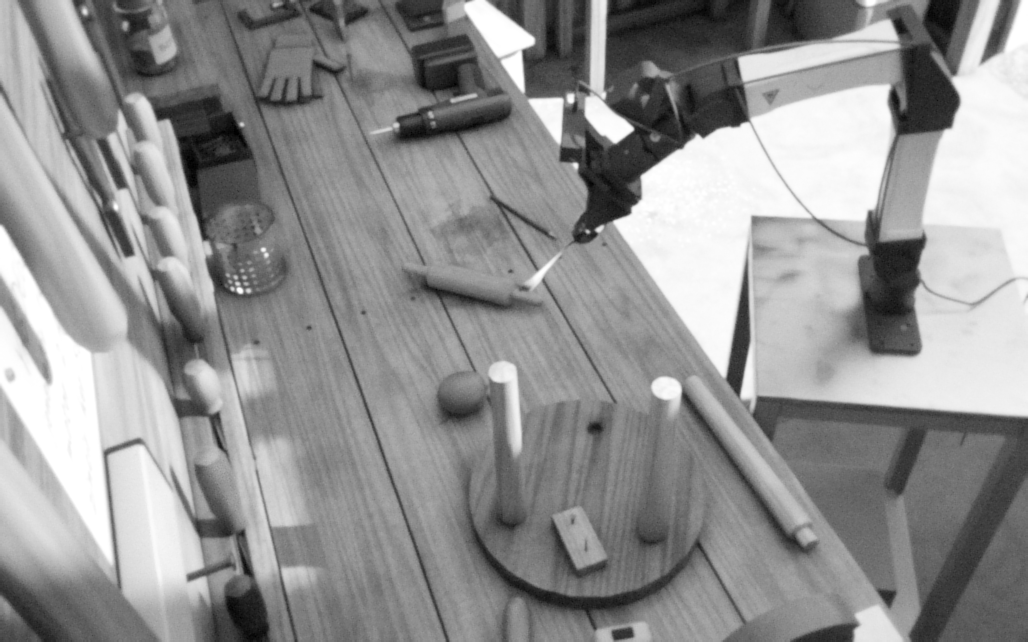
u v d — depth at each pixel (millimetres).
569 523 1229
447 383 1384
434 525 1290
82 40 548
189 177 1829
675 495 1274
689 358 1476
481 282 1548
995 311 1495
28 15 526
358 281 1619
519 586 1217
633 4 3825
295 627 1201
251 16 2232
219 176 1735
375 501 1320
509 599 1214
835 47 1207
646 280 1596
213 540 832
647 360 1476
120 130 1196
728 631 1177
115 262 823
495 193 1767
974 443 2428
